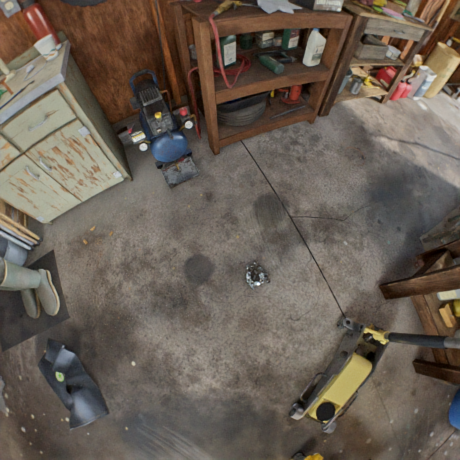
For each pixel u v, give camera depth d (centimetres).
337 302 104.7
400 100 157.2
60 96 57.3
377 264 109.7
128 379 92.8
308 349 97.5
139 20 76.9
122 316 102.8
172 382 93.0
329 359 95.5
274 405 89.2
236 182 125.2
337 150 133.3
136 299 105.6
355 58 103.6
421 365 83.7
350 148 134.2
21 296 103.8
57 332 98.7
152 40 91.2
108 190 125.3
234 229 116.5
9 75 53.6
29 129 58.4
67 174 90.7
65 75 57.2
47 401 84.8
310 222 117.5
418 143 139.4
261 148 132.9
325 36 116.9
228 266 110.6
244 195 122.6
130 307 104.3
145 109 94.7
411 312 100.5
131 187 125.5
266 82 93.1
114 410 86.9
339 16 64.2
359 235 115.0
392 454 73.5
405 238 114.1
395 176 127.9
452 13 91.5
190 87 104.4
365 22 71.6
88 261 111.6
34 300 98.5
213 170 127.9
